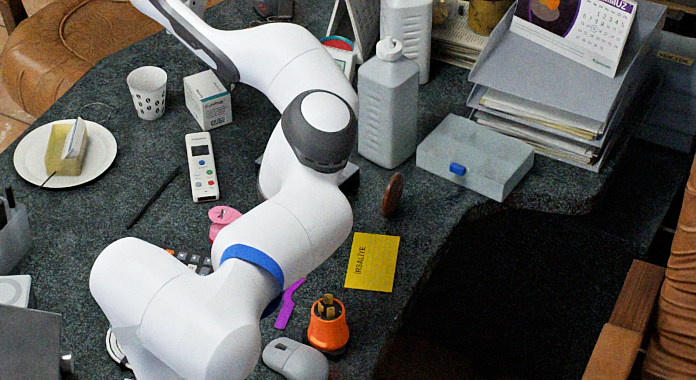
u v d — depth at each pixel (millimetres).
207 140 2402
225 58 1925
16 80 3128
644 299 2223
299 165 1771
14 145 2453
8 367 1827
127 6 3290
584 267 2520
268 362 1995
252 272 1637
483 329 2774
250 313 1592
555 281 2582
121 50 2665
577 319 2609
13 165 2409
